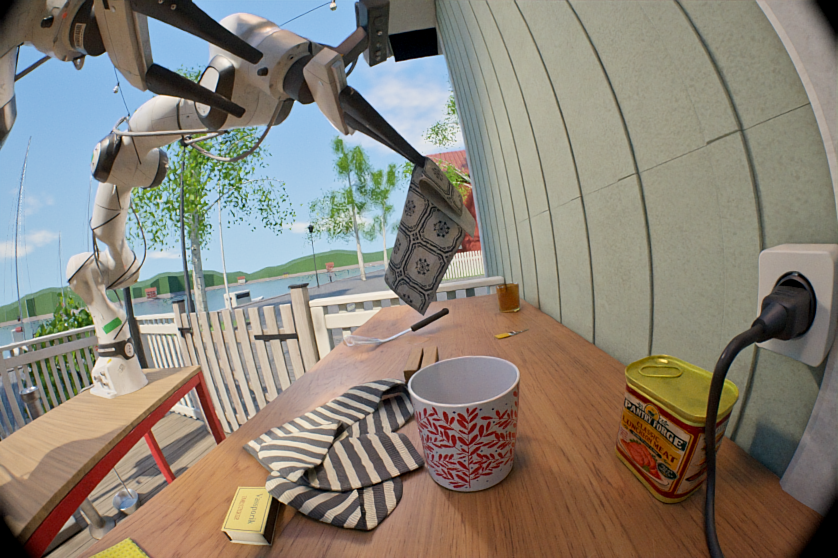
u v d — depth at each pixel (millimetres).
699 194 160
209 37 103
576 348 419
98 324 386
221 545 101
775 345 60
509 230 1020
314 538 131
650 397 132
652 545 64
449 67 1691
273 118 337
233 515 126
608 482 138
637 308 287
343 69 223
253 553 103
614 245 340
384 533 140
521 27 426
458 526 140
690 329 188
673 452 97
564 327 541
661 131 191
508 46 549
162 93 158
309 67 214
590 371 328
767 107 54
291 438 244
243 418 1409
